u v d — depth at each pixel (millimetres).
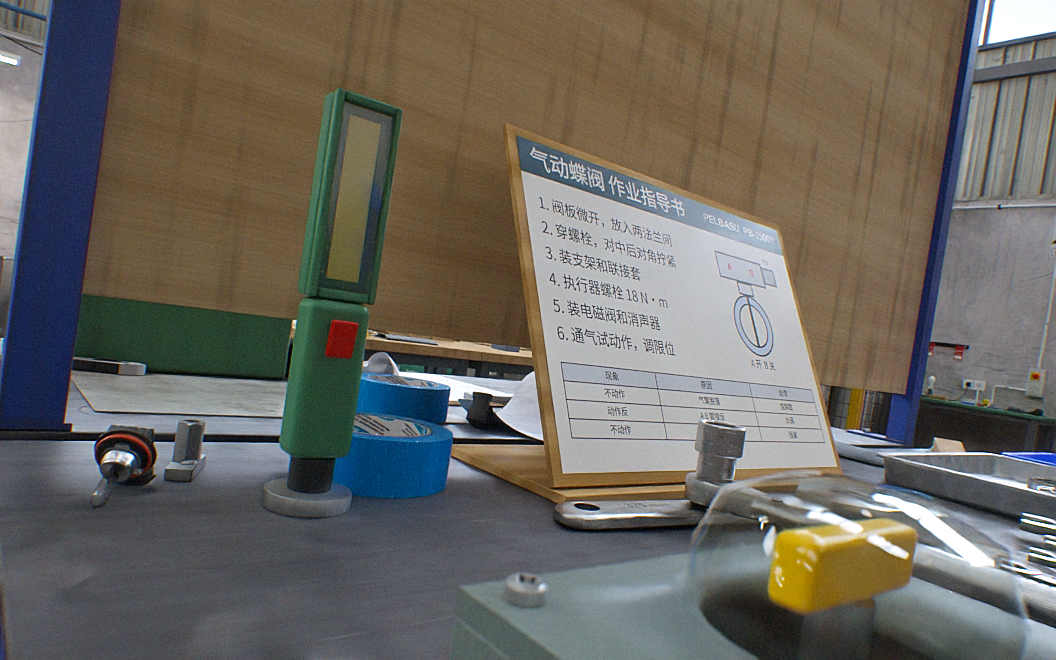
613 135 842
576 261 624
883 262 1302
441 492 503
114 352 833
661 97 886
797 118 1077
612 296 641
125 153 531
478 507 478
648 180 741
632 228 694
